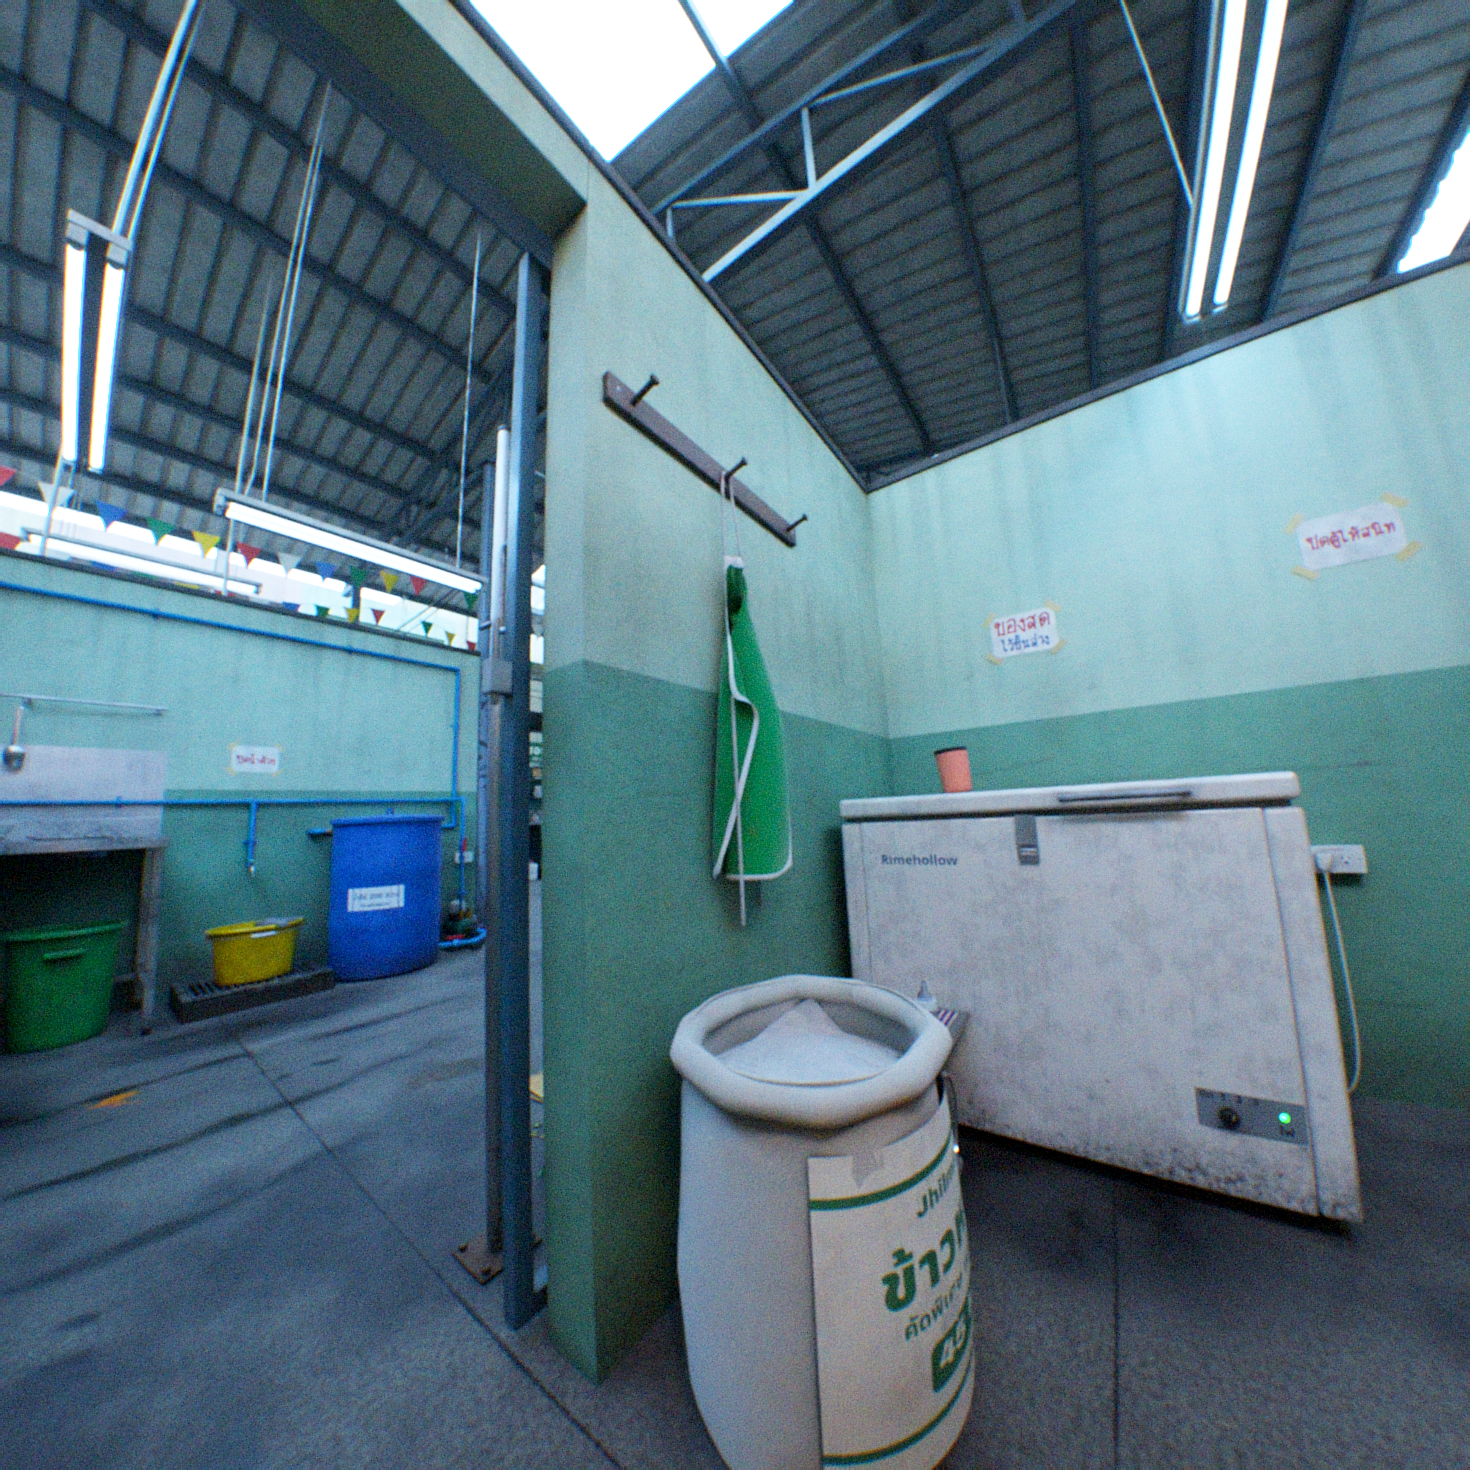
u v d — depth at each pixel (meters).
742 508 1.311
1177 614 1.521
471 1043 1.868
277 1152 1.235
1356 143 2.448
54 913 2.159
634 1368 0.710
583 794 0.802
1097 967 1.047
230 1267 0.886
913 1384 0.539
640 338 1.051
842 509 1.921
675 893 0.942
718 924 1.032
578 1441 0.618
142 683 2.483
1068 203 3.057
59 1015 1.871
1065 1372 0.667
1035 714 1.733
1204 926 0.951
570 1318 0.727
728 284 3.930
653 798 0.926
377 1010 2.242
